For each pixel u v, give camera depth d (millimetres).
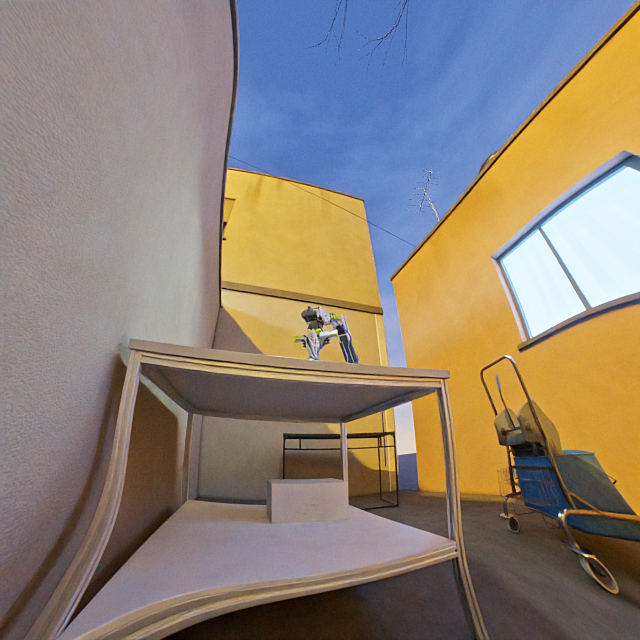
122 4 416
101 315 512
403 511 1872
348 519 1071
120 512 621
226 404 1319
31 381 320
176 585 450
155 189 676
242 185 4731
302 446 2982
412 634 574
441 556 607
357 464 3073
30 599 414
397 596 691
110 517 447
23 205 282
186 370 687
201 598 431
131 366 620
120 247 553
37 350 324
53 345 353
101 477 521
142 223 654
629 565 937
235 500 2416
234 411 1530
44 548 402
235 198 4499
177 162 786
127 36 421
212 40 779
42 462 357
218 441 2704
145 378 880
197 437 2414
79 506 453
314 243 4562
